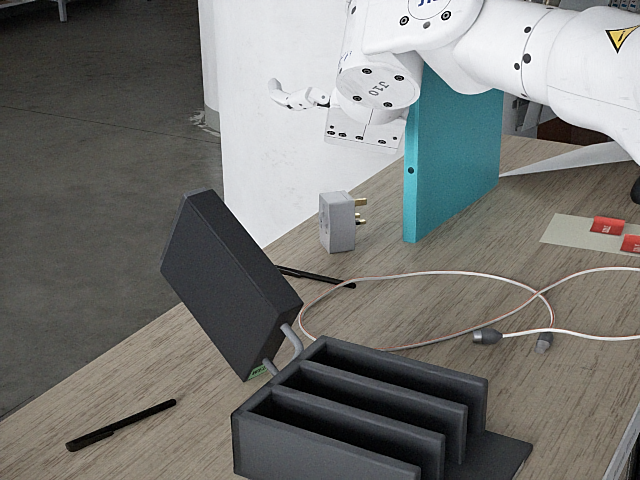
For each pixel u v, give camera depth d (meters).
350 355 0.867
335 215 1.175
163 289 3.241
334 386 0.828
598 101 0.691
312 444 0.737
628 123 0.681
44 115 5.204
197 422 0.865
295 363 0.842
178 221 0.925
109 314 3.081
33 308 3.126
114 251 3.534
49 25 7.554
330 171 2.361
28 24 7.609
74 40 7.008
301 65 2.283
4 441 0.841
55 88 5.735
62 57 6.500
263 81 2.366
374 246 1.217
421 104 1.155
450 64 0.801
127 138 4.800
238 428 0.772
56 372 2.758
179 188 4.133
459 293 1.093
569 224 1.272
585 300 1.073
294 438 0.744
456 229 1.263
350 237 1.193
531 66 0.731
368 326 1.025
